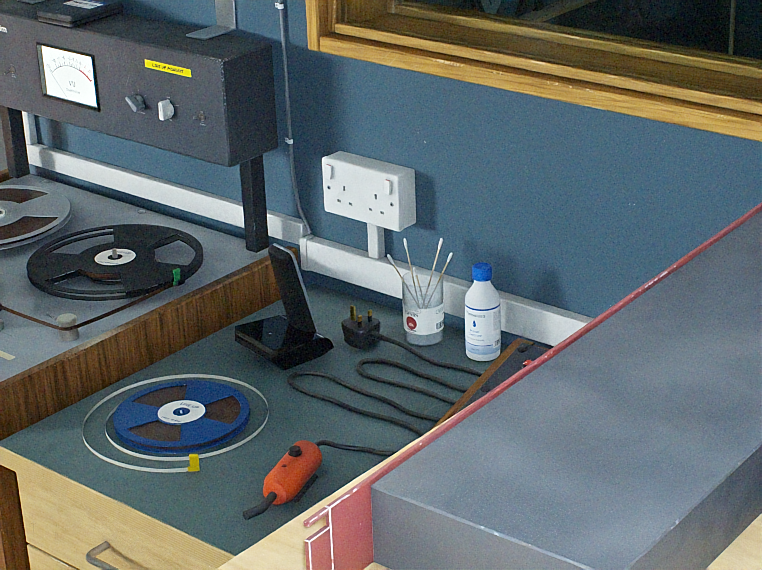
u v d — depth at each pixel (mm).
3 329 2329
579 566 658
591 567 655
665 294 888
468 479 719
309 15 2368
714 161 2019
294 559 741
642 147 2081
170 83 2429
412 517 708
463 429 760
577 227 2193
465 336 2277
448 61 2233
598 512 692
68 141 2855
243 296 2461
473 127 2251
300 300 2264
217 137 2402
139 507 1955
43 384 2189
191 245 2548
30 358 2241
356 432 2102
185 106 2424
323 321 2409
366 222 2390
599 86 2106
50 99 2626
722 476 715
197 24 2540
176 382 2222
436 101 2278
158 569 1982
